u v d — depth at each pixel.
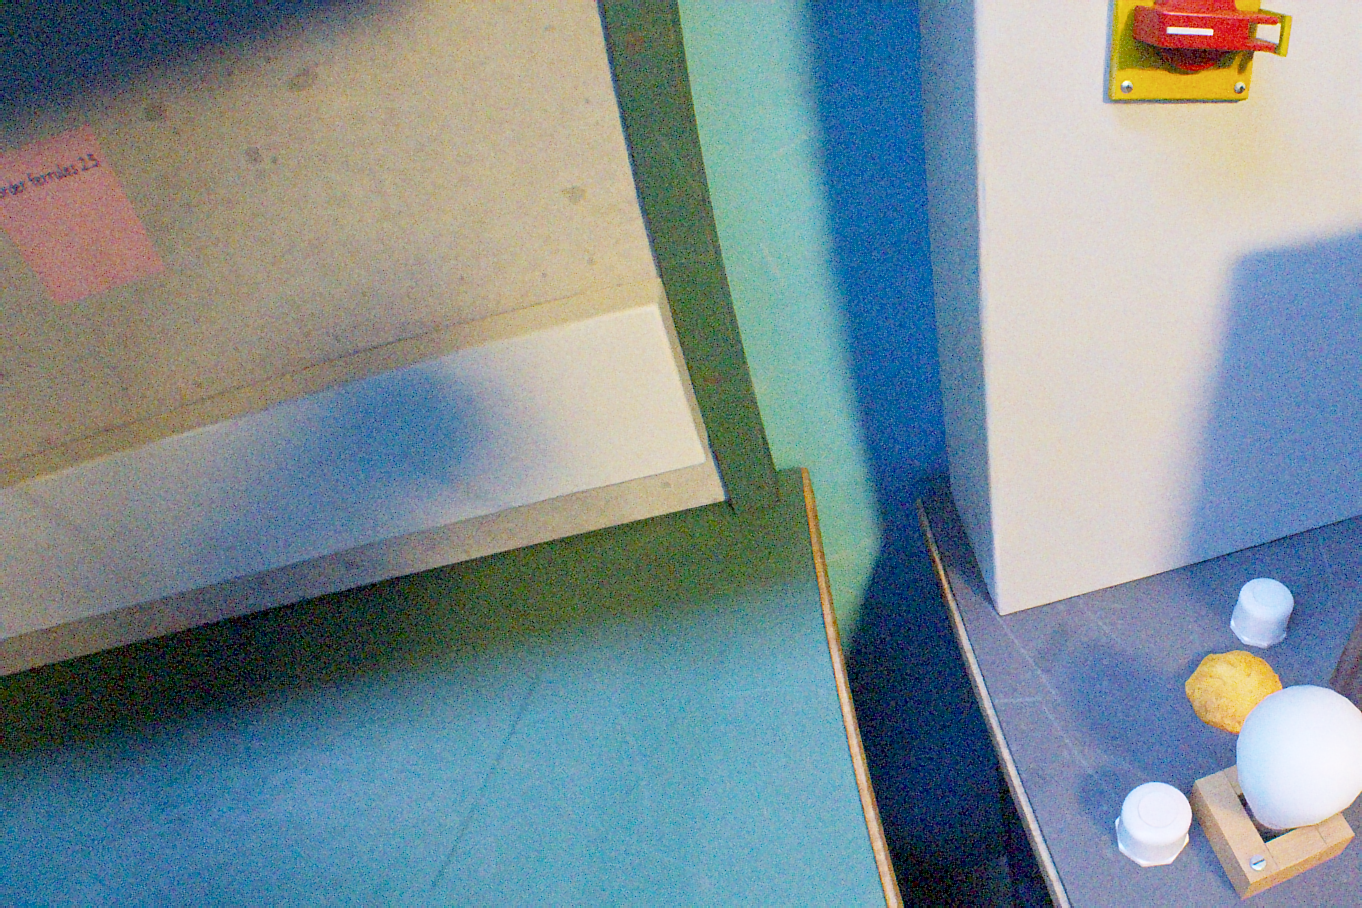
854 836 0.295
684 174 0.306
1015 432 0.369
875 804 0.330
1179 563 0.490
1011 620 0.455
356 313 0.272
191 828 0.223
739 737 0.325
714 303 0.352
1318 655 0.446
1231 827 0.336
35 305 0.177
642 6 0.251
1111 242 0.321
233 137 0.198
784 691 0.347
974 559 0.492
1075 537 0.435
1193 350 0.379
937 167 0.348
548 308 0.313
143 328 0.213
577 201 0.298
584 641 0.355
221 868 0.214
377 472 0.293
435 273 0.283
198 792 0.237
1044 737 0.395
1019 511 0.404
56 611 0.224
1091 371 0.363
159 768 0.239
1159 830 0.328
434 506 0.319
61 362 0.195
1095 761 0.386
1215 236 0.339
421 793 0.272
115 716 0.251
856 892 0.276
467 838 0.262
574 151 0.283
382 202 0.251
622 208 0.310
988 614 0.458
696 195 0.314
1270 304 0.379
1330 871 0.341
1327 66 0.301
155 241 0.198
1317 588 0.488
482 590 0.372
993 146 0.273
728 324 0.362
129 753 0.239
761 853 0.283
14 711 0.231
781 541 0.424
